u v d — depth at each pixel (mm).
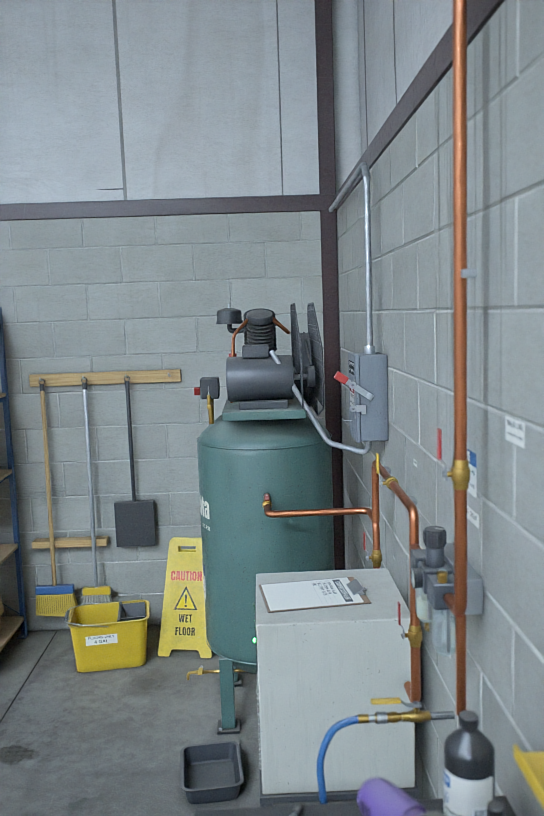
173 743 3163
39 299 4120
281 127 4197
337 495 4300
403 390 2412
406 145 2226
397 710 2139
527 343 1294
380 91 3520
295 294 4151
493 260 1459
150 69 4133
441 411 1921
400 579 2588
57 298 4122
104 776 2951
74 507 4273
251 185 4242
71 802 2799
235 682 3641
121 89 4159
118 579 4333
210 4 4092
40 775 2972
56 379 4157
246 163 4219
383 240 2678
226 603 3161
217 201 4073
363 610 2169
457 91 1378
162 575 4336
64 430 4216
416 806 1013
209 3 4091
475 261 1577
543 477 1242
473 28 1516
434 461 2016
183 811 2727
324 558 3205
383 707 2136
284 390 3009
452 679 1907
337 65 4145
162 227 4088
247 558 3083
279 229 4105
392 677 2126
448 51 1710
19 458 4228
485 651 1610
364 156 3017
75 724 3337
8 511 4267
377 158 2738
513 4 1302
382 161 2639
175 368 4187
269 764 2150
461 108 1380
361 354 2752
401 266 2371
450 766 1234
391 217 2507
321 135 4045
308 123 4192
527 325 1291
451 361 1805
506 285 1390
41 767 3025
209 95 4148
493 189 1445
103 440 4228
